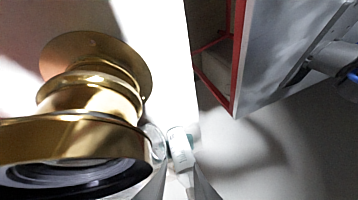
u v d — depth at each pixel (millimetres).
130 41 96
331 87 694
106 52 94
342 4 181
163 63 120
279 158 539
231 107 382
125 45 95
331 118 587
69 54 88
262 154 567
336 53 206
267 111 706
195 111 207
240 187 509
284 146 564
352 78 180
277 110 693
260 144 599
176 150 180
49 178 63
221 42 864
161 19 91
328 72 221
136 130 56
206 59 886
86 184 79
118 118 64
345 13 184
